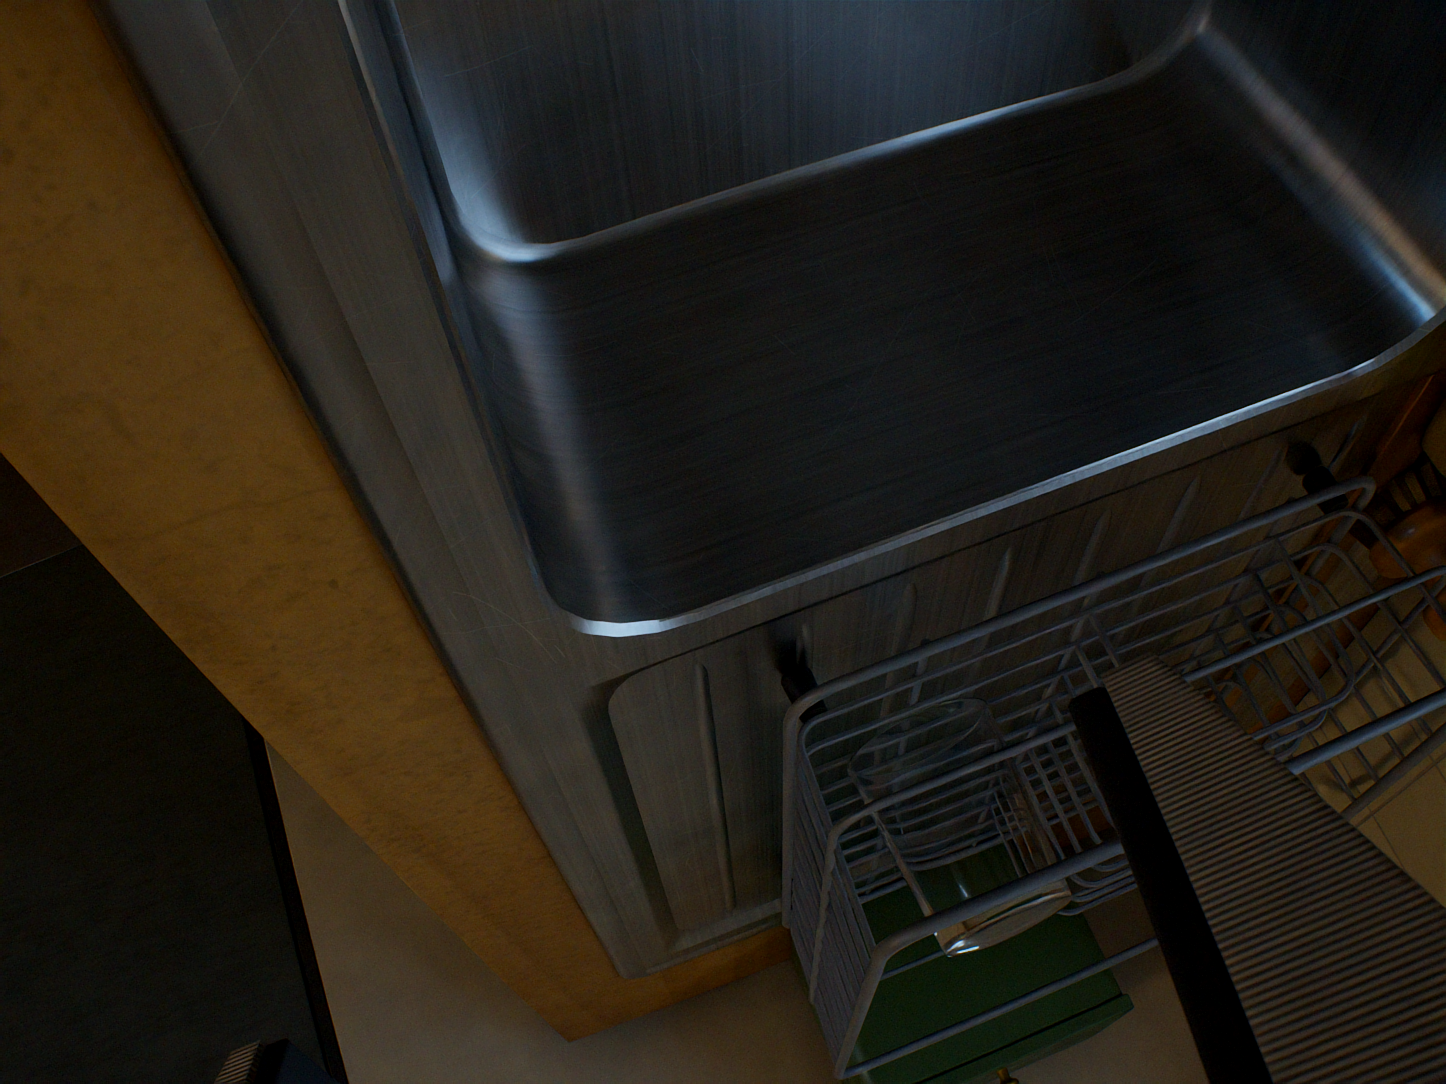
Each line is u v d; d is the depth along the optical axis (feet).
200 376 0.856
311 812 3.661
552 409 1.502
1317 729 2.826
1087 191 1.604
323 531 1.056
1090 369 1.492
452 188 1.472
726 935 2.725
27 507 4.338
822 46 1.463
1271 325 1.496
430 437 0.990
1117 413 1.464
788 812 1.908
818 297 1.567
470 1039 3.309
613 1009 3.019
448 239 1.470
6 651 4.069
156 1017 3.439
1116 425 1.458
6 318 0.749
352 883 3.547
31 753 3.878
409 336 0.886
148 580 1.027
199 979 3.478
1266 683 2.575
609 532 1.441
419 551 1.108
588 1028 3.114
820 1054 3.187
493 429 1.076
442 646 1.264
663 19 1.358
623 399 1.532
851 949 1.685
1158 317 1.514
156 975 3.497
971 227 1.593
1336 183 1.490
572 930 2.315
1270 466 1.644
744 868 2.399
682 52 1.408
